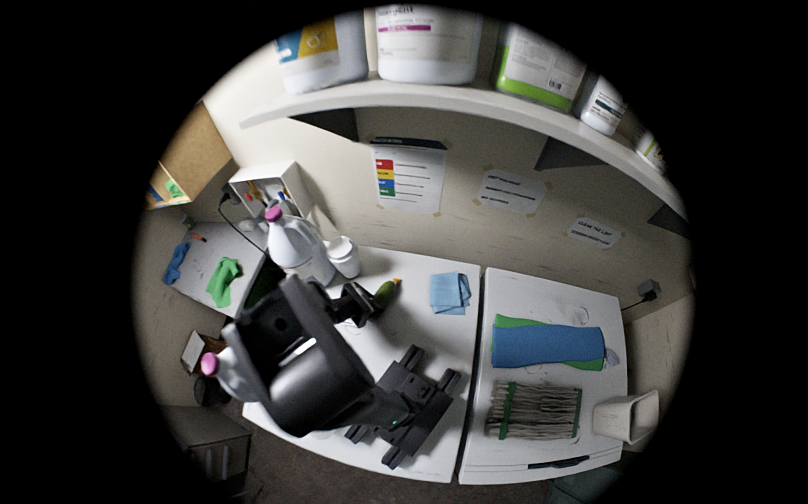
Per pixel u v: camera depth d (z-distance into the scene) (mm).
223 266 688
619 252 575
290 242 450
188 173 349
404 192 623
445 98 171
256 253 816
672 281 553
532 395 461
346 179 605
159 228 684
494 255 827
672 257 448
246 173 530
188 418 751
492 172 488
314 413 124
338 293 636
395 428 326
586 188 423
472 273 673
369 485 1047
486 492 1009
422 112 376
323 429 143
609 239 543
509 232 684
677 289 577
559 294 643
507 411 444
